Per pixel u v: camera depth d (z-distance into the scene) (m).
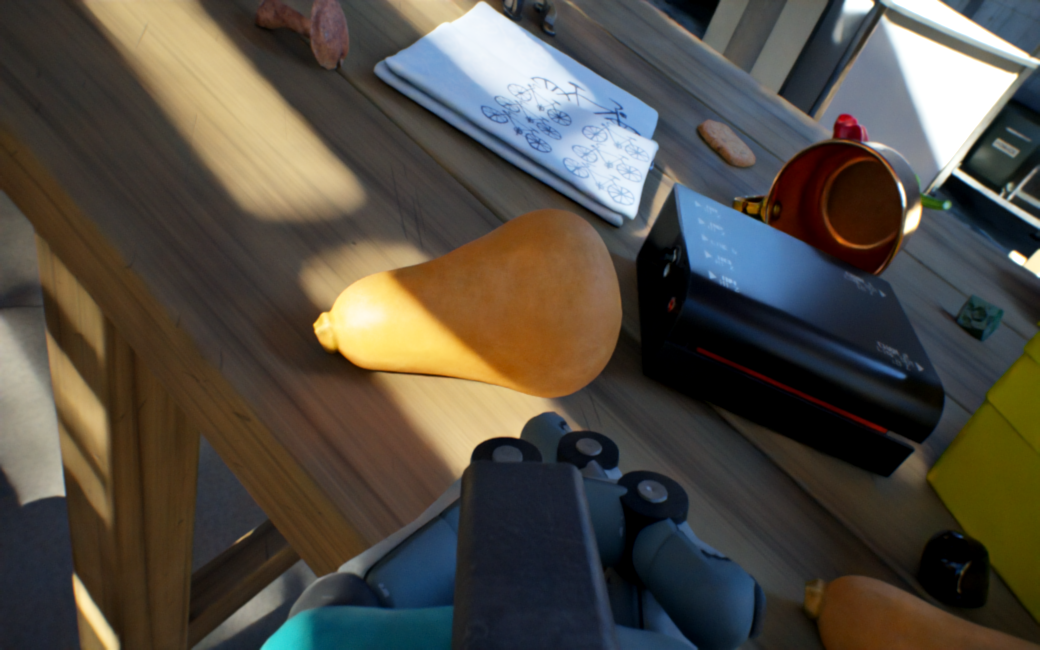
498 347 0.248
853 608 0.240
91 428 0.457
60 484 0.999
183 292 0.252
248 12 0.420
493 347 0.248
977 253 0.669
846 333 0.320
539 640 0.053
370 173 0.353
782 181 0.459
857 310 0.342
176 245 0.267
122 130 0.300
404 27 0.497
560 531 0.064
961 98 1.445
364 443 0.238
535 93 0.474
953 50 1.364
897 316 0.357
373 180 0.350
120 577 0.550
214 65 0.364
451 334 0.245
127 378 0.432
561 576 0.059
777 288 0.324
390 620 0.084
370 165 0.358
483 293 0.245
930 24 1.292
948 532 0.301
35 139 0.276
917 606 0.237
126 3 0.372
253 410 0.231
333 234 0.308
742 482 0.303
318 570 0.237
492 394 0.278
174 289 0.252
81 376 0.436
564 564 0.060
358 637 0.081
